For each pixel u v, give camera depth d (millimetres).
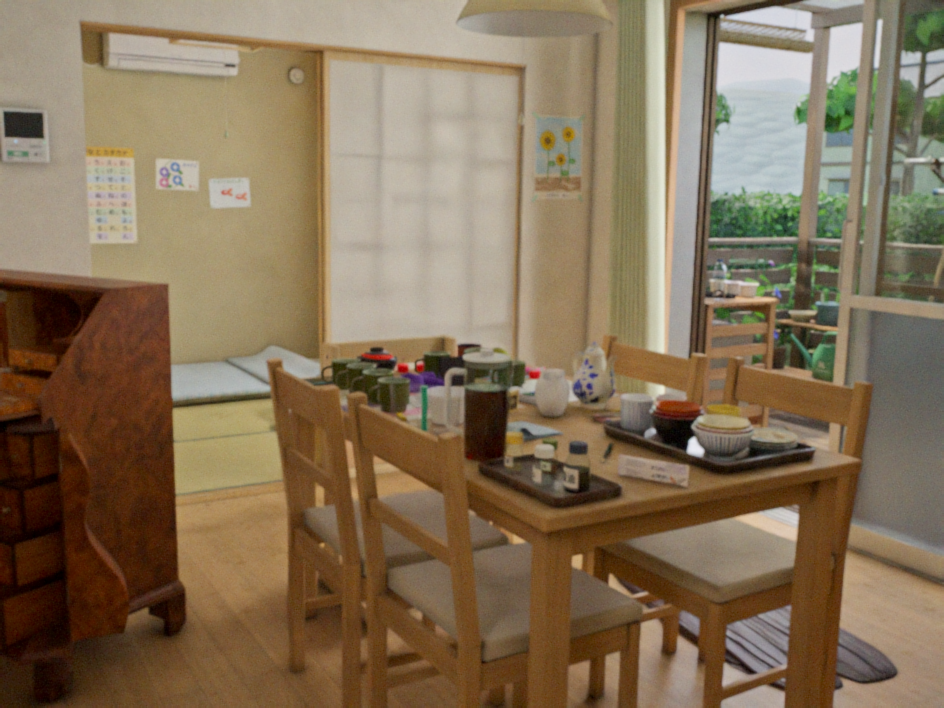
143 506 2796
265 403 6081
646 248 4397
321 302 4360
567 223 4885
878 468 3628
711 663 2209
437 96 4445
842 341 3713
